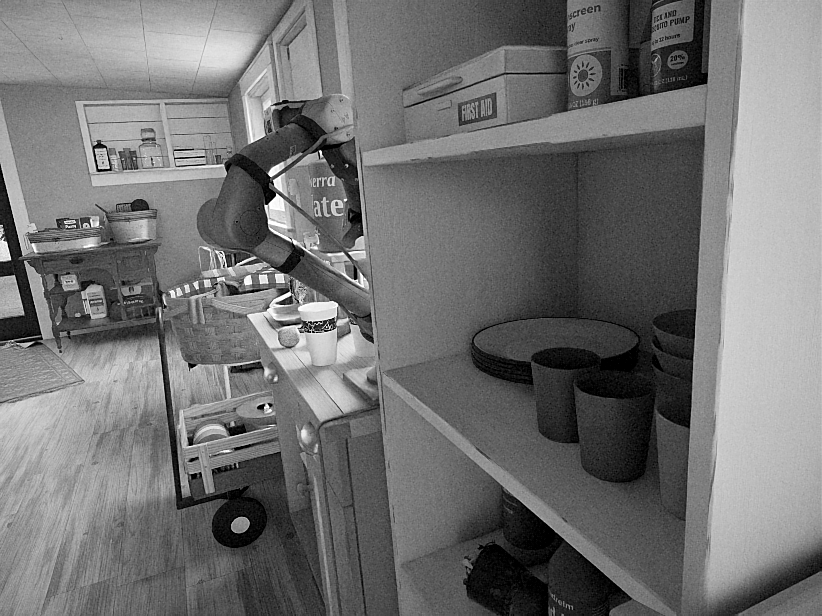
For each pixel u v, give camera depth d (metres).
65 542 1.891
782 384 0.322
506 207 0.877
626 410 0.482
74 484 2.269
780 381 0.321
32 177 4.435
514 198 0.879
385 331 0.834
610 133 0.346
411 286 0.837
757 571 0.349
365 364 1.124
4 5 2.473
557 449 0.575
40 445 2.655
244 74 3.710
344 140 0.813
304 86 2.626
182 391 3.224
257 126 3.961
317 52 2.213
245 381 3.310
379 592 0.973
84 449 2.577
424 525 0.931
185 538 1.863
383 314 0.827
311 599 1.549
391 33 0.753
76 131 4.493
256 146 0.724
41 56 3.405
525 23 0.829
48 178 4.478
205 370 3.565
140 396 3.195
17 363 4.021
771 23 0.265
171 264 4.964
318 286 0.828
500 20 0.812
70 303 4.708
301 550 1.758
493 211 0.869
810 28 0.276
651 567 0.401
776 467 0.336
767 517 0.342
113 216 4.356
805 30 0.275
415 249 0.828
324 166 1.434
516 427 0.630
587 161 0.893
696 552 0.333
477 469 0.953
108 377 3.572
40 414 3.040
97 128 4.643
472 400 0.712
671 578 0.389
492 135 0.466
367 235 0.795
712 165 0.282
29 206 4.463
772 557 0.353
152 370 3.645
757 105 0.271
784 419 0.330
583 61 0.478
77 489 2.228
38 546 1.880
